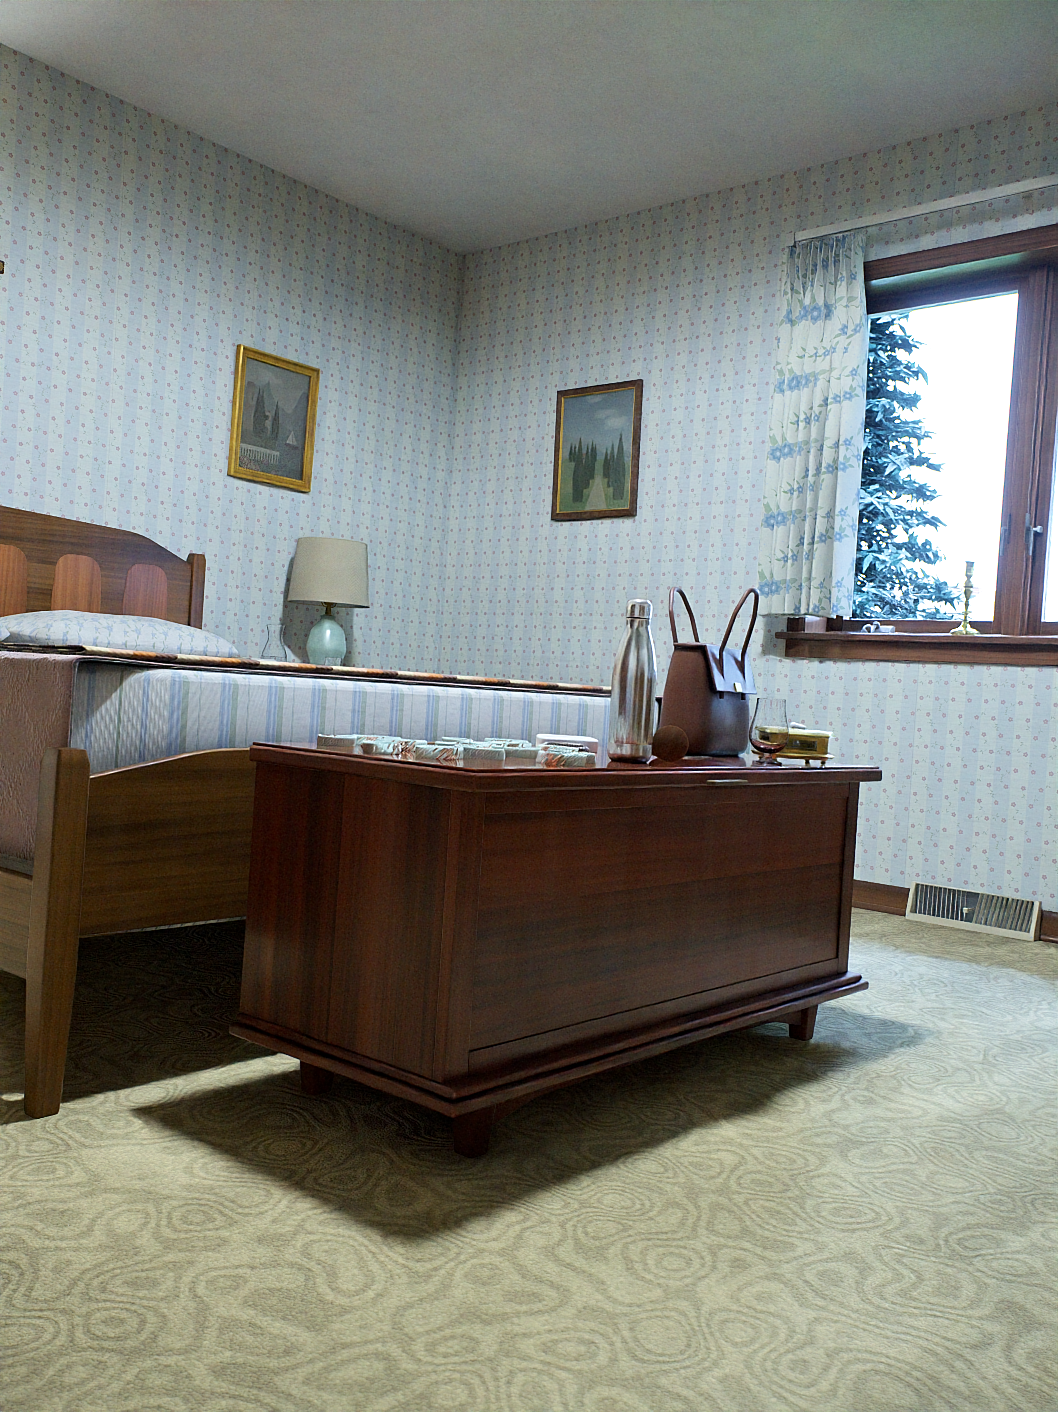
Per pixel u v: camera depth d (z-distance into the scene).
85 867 1.730
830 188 4.149
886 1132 1.857
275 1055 2.032
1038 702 3.649
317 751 1.723
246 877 1.936
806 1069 2.150
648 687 1.919
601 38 3.480
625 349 4.678
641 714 1.915
